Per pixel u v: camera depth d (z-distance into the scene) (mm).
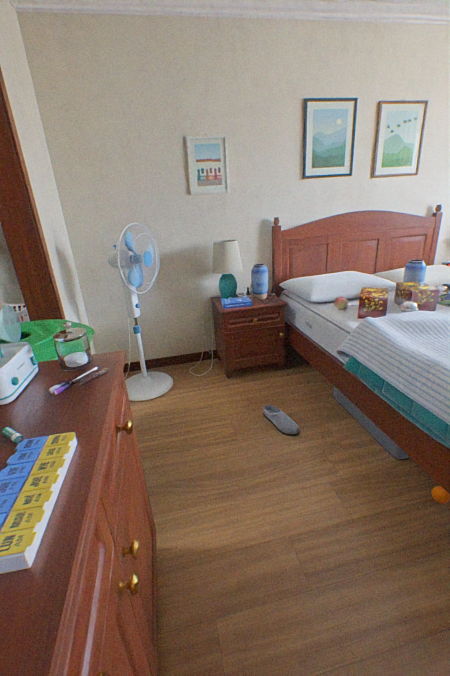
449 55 2239
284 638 913
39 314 1707
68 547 369
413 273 1989
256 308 2139
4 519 383
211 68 1981
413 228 2587
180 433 1801
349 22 2046
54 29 1767
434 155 2470
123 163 2061
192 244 2327
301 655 875
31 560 354
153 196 2164
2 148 1428
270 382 2254
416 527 1192
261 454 1604
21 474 448
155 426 1876
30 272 1628
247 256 2443
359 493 1350
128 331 2454
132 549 599
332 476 1444
